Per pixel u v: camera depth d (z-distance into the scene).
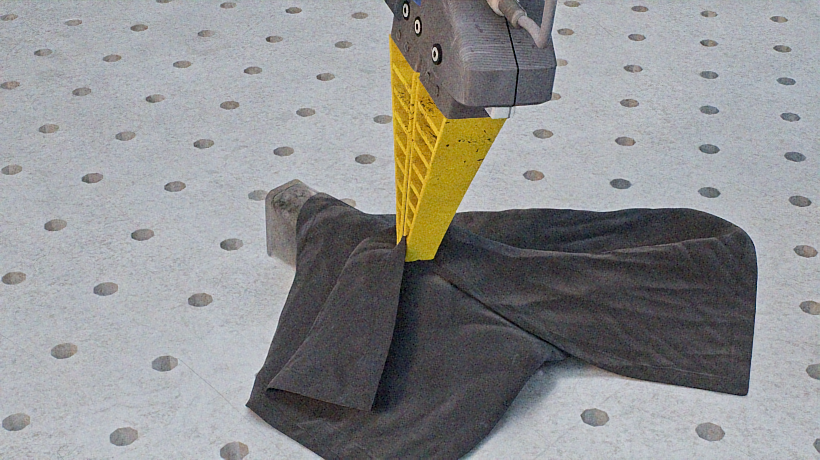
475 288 0.599
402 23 0.527
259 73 0.858
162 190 0.732
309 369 0.564
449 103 0.508
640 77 0.854
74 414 0.571
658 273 0.644
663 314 0.628
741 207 0.717
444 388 0.569
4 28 0.919
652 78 0.852
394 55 0.567
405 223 0.581
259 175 0.746
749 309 0.635
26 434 0.560
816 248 0.682
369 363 0.563
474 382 0.564
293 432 0.559
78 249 0.681
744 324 0.624
